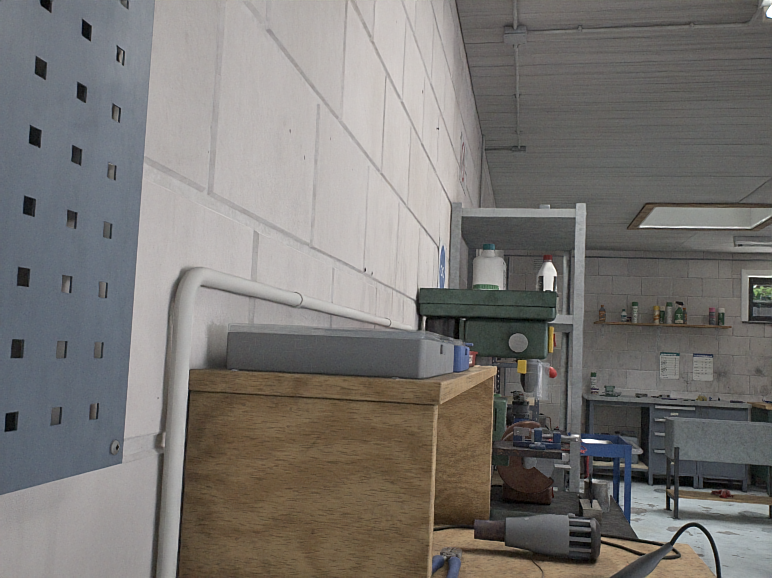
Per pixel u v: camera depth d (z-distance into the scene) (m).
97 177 0.459
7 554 0.422
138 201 0.508
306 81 0.968
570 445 2.583
